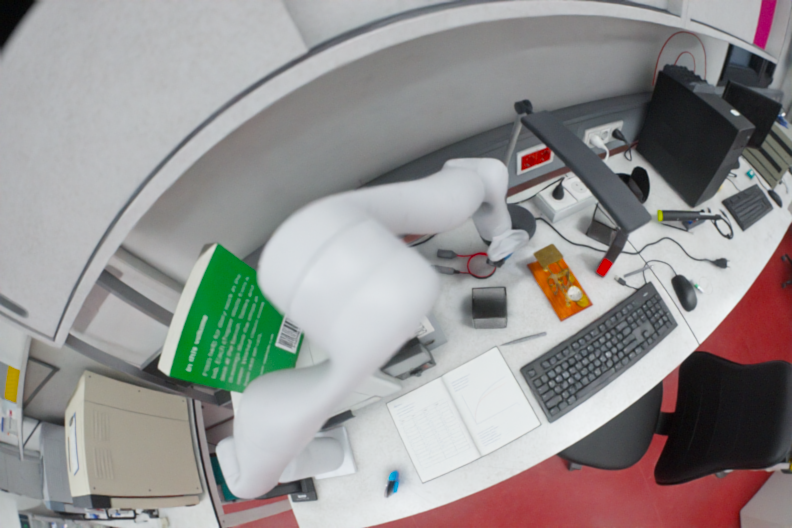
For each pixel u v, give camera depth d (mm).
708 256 565
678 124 506
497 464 546
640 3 151
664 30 362
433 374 662
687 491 877
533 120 373
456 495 538
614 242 520
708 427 427
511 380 604
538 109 624
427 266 173
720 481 798
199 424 982
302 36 150
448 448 579
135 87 95
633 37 410
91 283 187
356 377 171
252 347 437
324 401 188
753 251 505
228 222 570
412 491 562
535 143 652
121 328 602
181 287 626
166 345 300
